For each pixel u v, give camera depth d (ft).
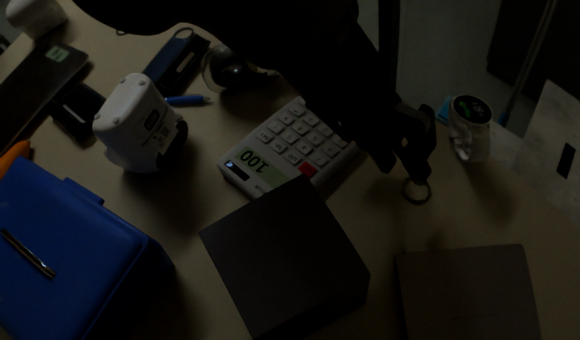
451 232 1.266
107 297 1.259
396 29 2.456
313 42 0.714
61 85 1.757
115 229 1.269
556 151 1.864
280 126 1.408
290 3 0.622
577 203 1.803
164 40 1.700
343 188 1.381
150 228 1.546
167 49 1.633
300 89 0.909
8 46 2.239
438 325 1.201
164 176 1.565
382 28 2.488
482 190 1.250
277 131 1.407
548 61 2.720
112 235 1.268
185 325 1.456
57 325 1.276
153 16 0.681
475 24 3.683
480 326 1.164
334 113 1.050
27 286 1.333
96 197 1.380
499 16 2.707
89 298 1.257
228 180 1.493
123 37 1.781
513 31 2.748
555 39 2.389
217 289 1.445
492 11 3.632
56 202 1.353
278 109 1.486
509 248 1.163
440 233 1.276
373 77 0.841
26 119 1.776
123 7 0.642
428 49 3.811
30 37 1.940
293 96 1.479
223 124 1.535
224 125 1.533
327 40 0.726
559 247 1.150
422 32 3.856
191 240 1.495
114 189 1.618
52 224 1.342
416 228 1.299
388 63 2.833
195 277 1.471
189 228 1.504
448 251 1.219
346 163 1.389
